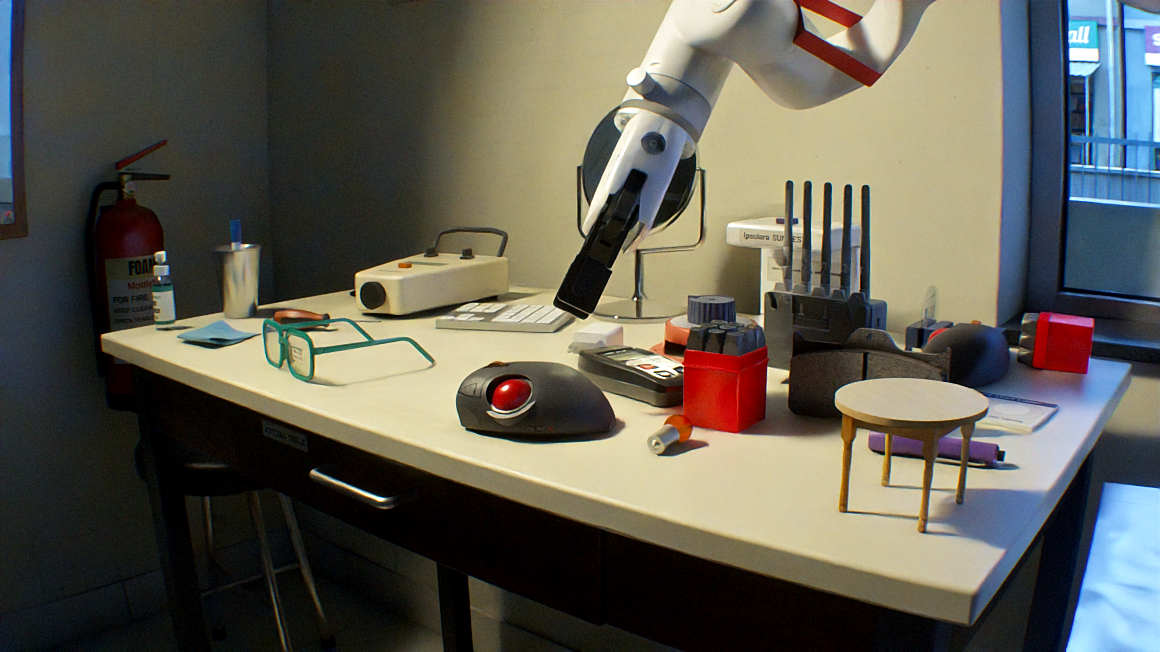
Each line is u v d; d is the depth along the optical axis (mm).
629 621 693
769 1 755
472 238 1673
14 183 1577
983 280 1120
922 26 1118
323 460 914
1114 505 793
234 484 1488
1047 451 688
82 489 1767
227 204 1989
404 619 1960
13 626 1629
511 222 1609
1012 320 1143
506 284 1393
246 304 1264
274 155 2038
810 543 555
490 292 1365
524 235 1595
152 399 1167
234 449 1036
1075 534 945
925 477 552
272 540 2147
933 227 1154
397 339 977
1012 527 555
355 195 1868
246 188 2022
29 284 1645
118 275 1655
